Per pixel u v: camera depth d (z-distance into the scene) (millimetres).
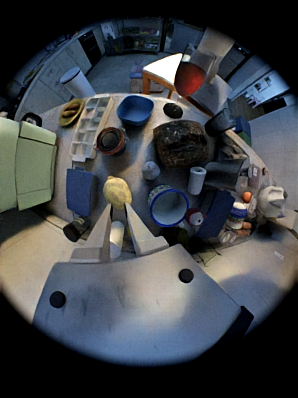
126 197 194
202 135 145
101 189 252
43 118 165
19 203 89
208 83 142
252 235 320
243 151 211
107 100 176
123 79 700
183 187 255
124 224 278
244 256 187
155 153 234
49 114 166
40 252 103
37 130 99
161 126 168
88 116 194
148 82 211
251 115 726
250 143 536
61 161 226
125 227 280
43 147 146
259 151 461
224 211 214
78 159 201
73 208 207
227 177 135
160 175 247
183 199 173
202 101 176
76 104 158
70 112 162
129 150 230
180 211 188
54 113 171
